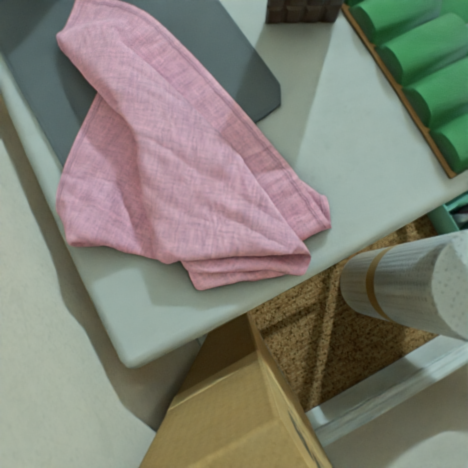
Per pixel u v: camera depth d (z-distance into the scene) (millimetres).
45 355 257
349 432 822
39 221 360
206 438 222
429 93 315
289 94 336
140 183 295
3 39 343
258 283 314
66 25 341
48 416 226
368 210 322
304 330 1019
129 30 340
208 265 296
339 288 1033
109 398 315
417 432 693
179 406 335
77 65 313
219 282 300
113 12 343
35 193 384
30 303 273
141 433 338
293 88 337
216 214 298
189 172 297
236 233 291
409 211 322
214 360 470
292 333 1018
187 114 303
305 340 1015
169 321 311
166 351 313
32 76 337
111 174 312
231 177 300
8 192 326
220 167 300
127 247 307
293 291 1033
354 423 833
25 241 313
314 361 1007
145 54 337
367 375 1001
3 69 343
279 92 332
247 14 348
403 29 337
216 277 299
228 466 193
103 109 329
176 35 341
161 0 346
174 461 212
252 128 326
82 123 330
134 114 286
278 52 342
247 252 289
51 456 209
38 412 219
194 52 338
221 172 300
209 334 817
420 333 1014
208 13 344
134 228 312
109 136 324
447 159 321
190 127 300
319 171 327
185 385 414
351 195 323
